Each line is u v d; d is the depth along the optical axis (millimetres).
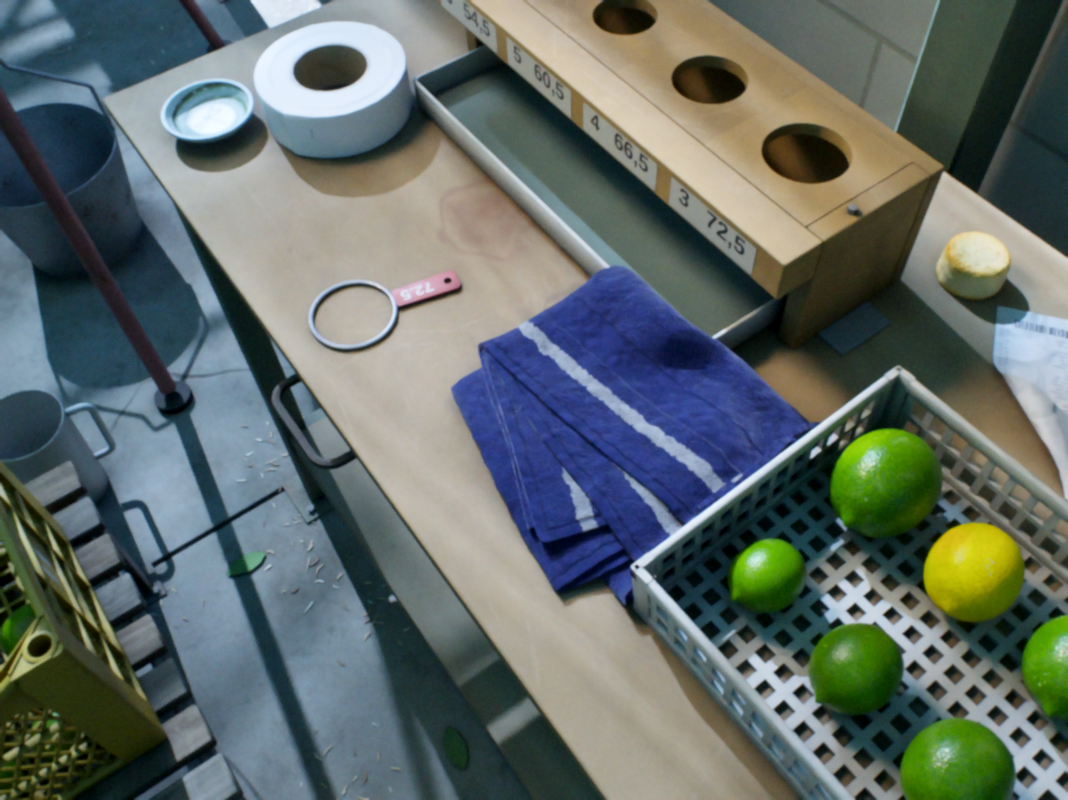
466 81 1068
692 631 644
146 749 1174
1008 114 1012
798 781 642
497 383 816
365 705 1559
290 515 1758
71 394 1928
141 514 1770
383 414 835
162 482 1807
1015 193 1144
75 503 1385
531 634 720
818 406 823
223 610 1659
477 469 801
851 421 769
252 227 967
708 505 709
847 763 656
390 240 950
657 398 794
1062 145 1061
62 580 1162
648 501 748
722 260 908
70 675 982
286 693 1575
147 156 1031
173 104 1048
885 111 1247
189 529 1749
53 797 1133
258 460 1826
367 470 815
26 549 1082
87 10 2659
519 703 1333
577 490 758
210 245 955
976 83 943
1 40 2596
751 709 634
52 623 966
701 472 753
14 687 940
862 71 1245
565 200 959
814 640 709
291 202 984
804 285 795
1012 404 818
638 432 777
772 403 795
